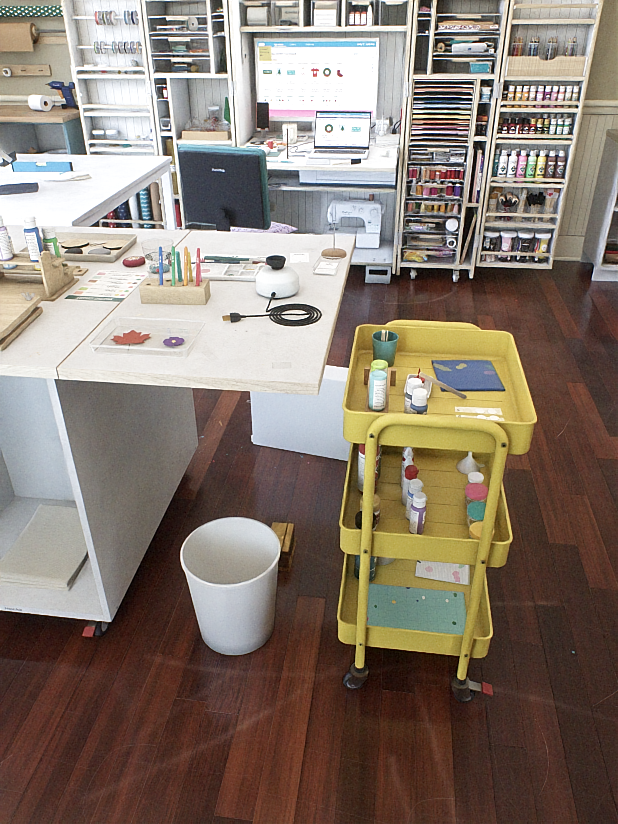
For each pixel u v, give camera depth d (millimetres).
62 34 4074
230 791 1427
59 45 4109
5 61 4201
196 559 1747
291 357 1283
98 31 3654
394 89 3924
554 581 1937
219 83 3909
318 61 3790
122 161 3556
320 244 1885
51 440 1960
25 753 1503
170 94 3671
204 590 1588
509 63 3374
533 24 3361
